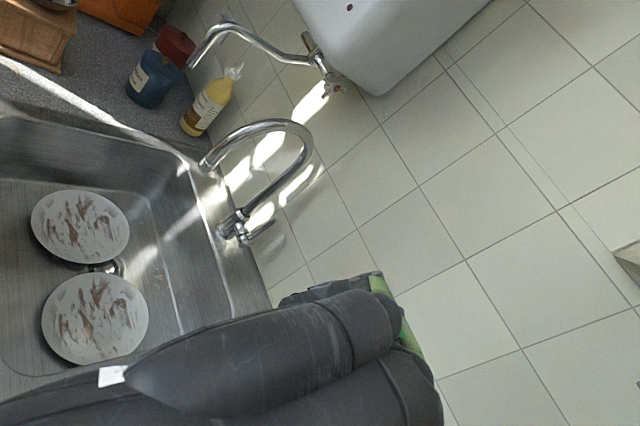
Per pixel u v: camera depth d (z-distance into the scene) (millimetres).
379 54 563
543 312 509
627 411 447
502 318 539
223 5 1038
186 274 830
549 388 497
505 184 553
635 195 461
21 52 703
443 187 610
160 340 763
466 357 565
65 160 754
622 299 459
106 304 721
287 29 871
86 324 674
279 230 829
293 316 82
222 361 70
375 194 687
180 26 1171
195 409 64
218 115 1007
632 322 452
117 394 62
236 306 744
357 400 78
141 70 833
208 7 1083
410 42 569
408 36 555
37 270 670
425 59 631
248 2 970
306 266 773
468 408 557
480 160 578
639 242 461
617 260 453
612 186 475
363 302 90
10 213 692
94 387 64
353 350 82
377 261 672
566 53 520
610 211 474
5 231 669
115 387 64
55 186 788
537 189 527
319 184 771
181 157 884
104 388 64
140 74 836
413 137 651
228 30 555
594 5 505
